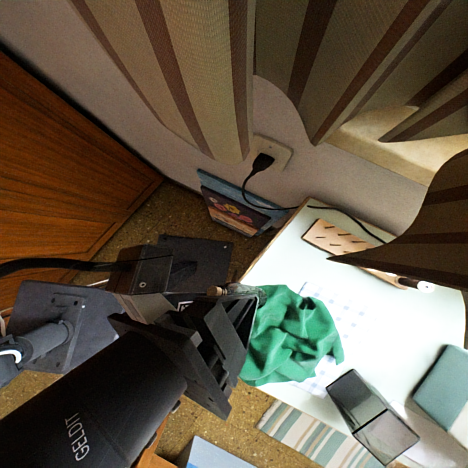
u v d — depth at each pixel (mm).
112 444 62
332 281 330
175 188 1132
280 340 296
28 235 631
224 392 91
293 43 87
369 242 338
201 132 87
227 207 748
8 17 266
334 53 72
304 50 85
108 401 68
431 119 90
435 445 300
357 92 72
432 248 72
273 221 686
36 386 1010
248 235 1038
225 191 621
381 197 266
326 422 306
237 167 415
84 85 371
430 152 156
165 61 56
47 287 322
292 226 341
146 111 354
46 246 721
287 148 252
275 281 330
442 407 266
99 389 70
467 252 59
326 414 307
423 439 301
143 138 540
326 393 309
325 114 91
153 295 103
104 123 580
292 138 232
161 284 102
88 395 68
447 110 83
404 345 319
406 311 325
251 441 981
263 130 244
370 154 171
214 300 110
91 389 70
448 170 102
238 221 839
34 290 321
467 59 85
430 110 83
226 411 85
